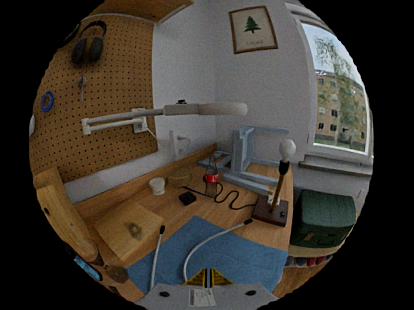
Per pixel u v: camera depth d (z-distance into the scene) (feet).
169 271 0.603
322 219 1.184
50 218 0.228
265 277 0.467
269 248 0.731
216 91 3.101
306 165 2.031
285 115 2.246
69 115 0.794
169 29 1.633
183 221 1.147
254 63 2.322
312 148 2.356
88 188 1.086
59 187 0.513
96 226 0.830
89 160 1.050
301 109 2.000
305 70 1.697
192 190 1.665
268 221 1.004
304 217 1.411
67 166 0.816
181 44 1.946
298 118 2.085
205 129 3.009
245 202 1.380
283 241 0.757
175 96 2.092
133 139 1.504
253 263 0.630
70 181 0.839
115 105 1.235
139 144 1.587
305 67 1.673
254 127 2.317
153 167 1.919
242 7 1.848
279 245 0.731
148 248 0.796
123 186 1.404
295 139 2.220
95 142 1.098
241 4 1.807
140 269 0.568
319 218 1.244
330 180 1.779
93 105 1.014
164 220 1.150
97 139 1.115
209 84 2.893
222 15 2.259
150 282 0.467
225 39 2.507
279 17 1.473
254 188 1.549
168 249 0.812
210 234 0.979
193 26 2.066
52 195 0.345
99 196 1.125
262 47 2.041
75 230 0.452
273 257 0.631
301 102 1.963
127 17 0.914
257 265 0.602
